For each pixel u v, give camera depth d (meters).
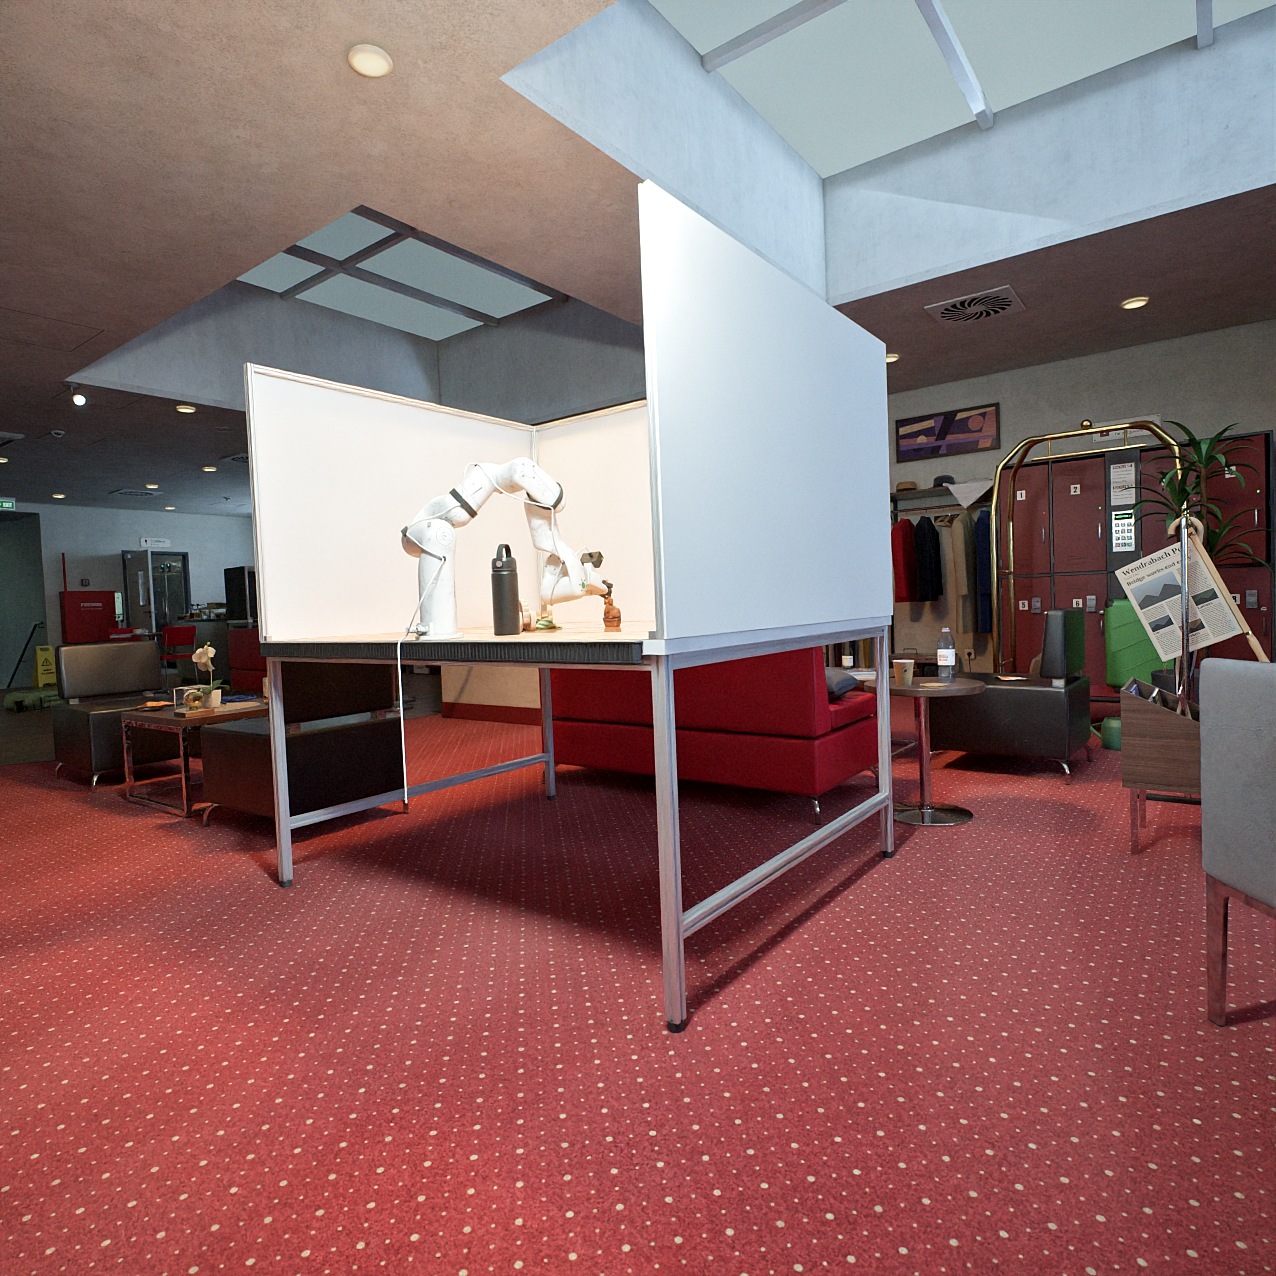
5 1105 1.418
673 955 1.557
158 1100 1.415
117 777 4.421
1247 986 1.658
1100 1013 1.576
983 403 6.819
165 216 3.587
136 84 2.702
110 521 12.483
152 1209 1.152
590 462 3.296
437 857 2.749
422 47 2.580
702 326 1.628
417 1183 1.183
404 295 7.454
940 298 4.974
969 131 4.482
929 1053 1.463
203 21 2.430
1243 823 1.405
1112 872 2.346
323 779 3.051
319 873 2.629
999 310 5.197
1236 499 5.307
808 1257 1.022
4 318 4.689
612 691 3.537
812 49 3.833
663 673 1.535
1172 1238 1.029
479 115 2.946
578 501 3.349
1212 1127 1.235
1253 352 5.695
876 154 4.771
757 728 3.100
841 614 2.202
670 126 3.614
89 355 5.391
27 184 3.283
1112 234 4.163
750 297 1.795
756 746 3.101
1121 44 3.886
